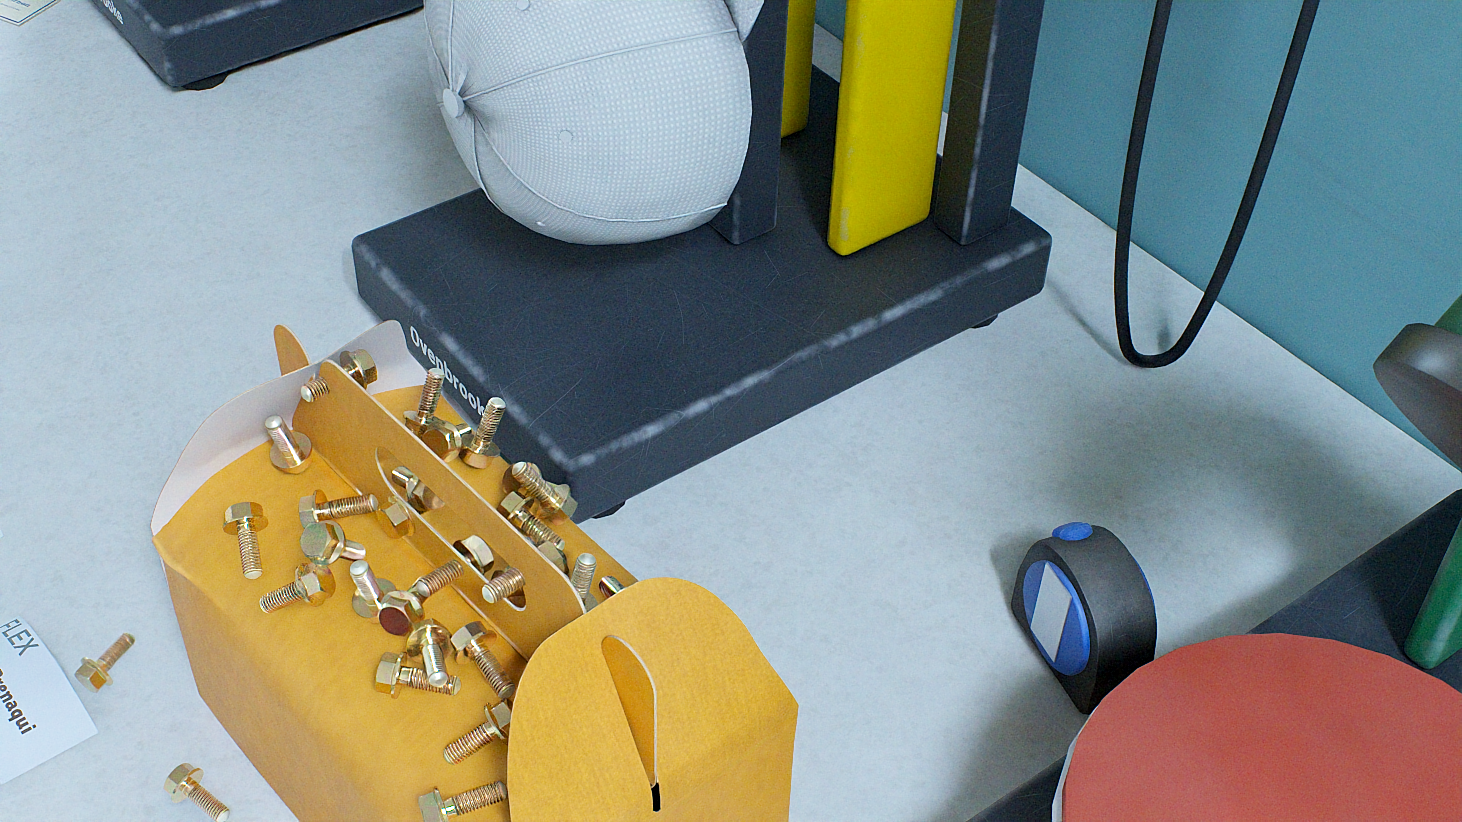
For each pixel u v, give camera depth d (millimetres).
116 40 1188
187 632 740
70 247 1022
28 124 1113
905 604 839
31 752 759
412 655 646
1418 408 520
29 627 802
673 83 767
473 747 619
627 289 920
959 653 818
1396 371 500
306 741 666
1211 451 921
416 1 1196
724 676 623
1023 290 976
